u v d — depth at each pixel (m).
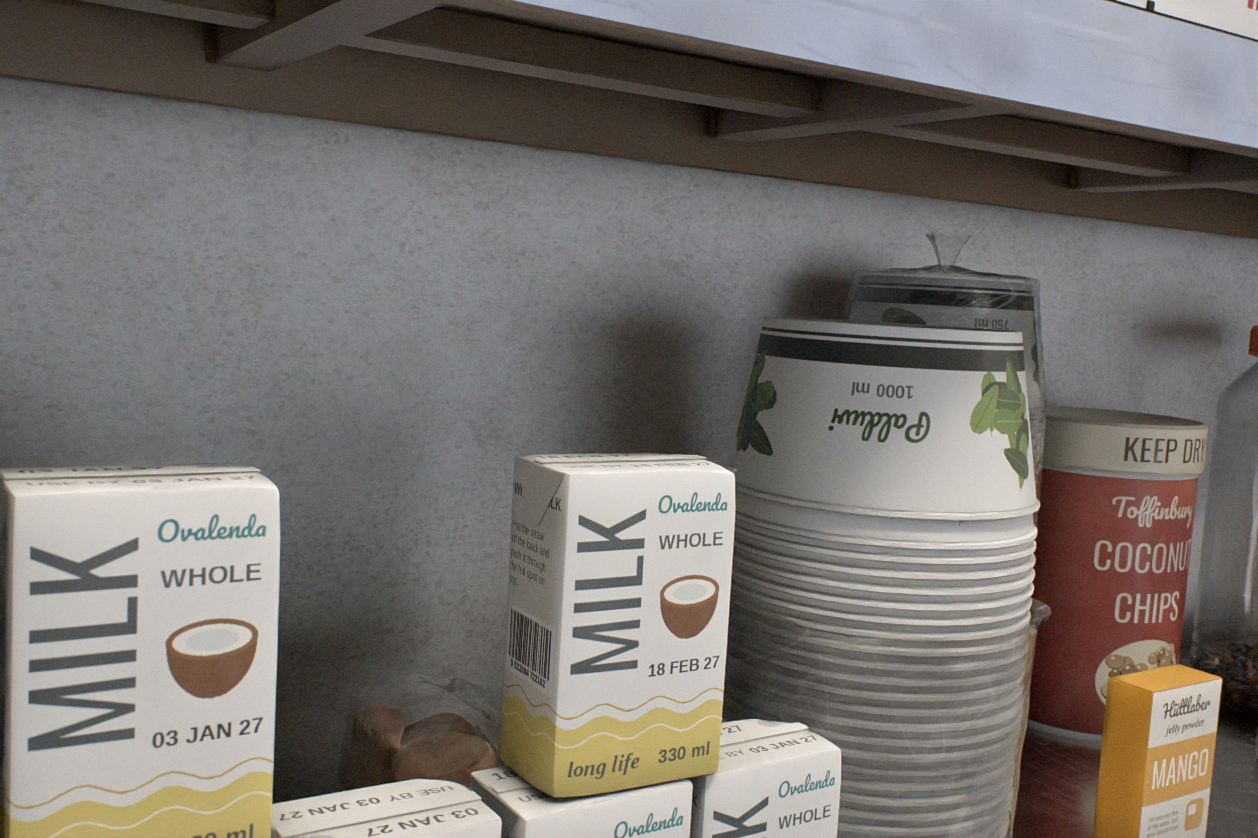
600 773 0.422
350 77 0.626
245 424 0.636
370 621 0.687
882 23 0.417
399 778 0.489
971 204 0.907
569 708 0.412
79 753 0.329
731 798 0.456
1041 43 0.461
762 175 0.777
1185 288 1.061
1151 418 0.887
